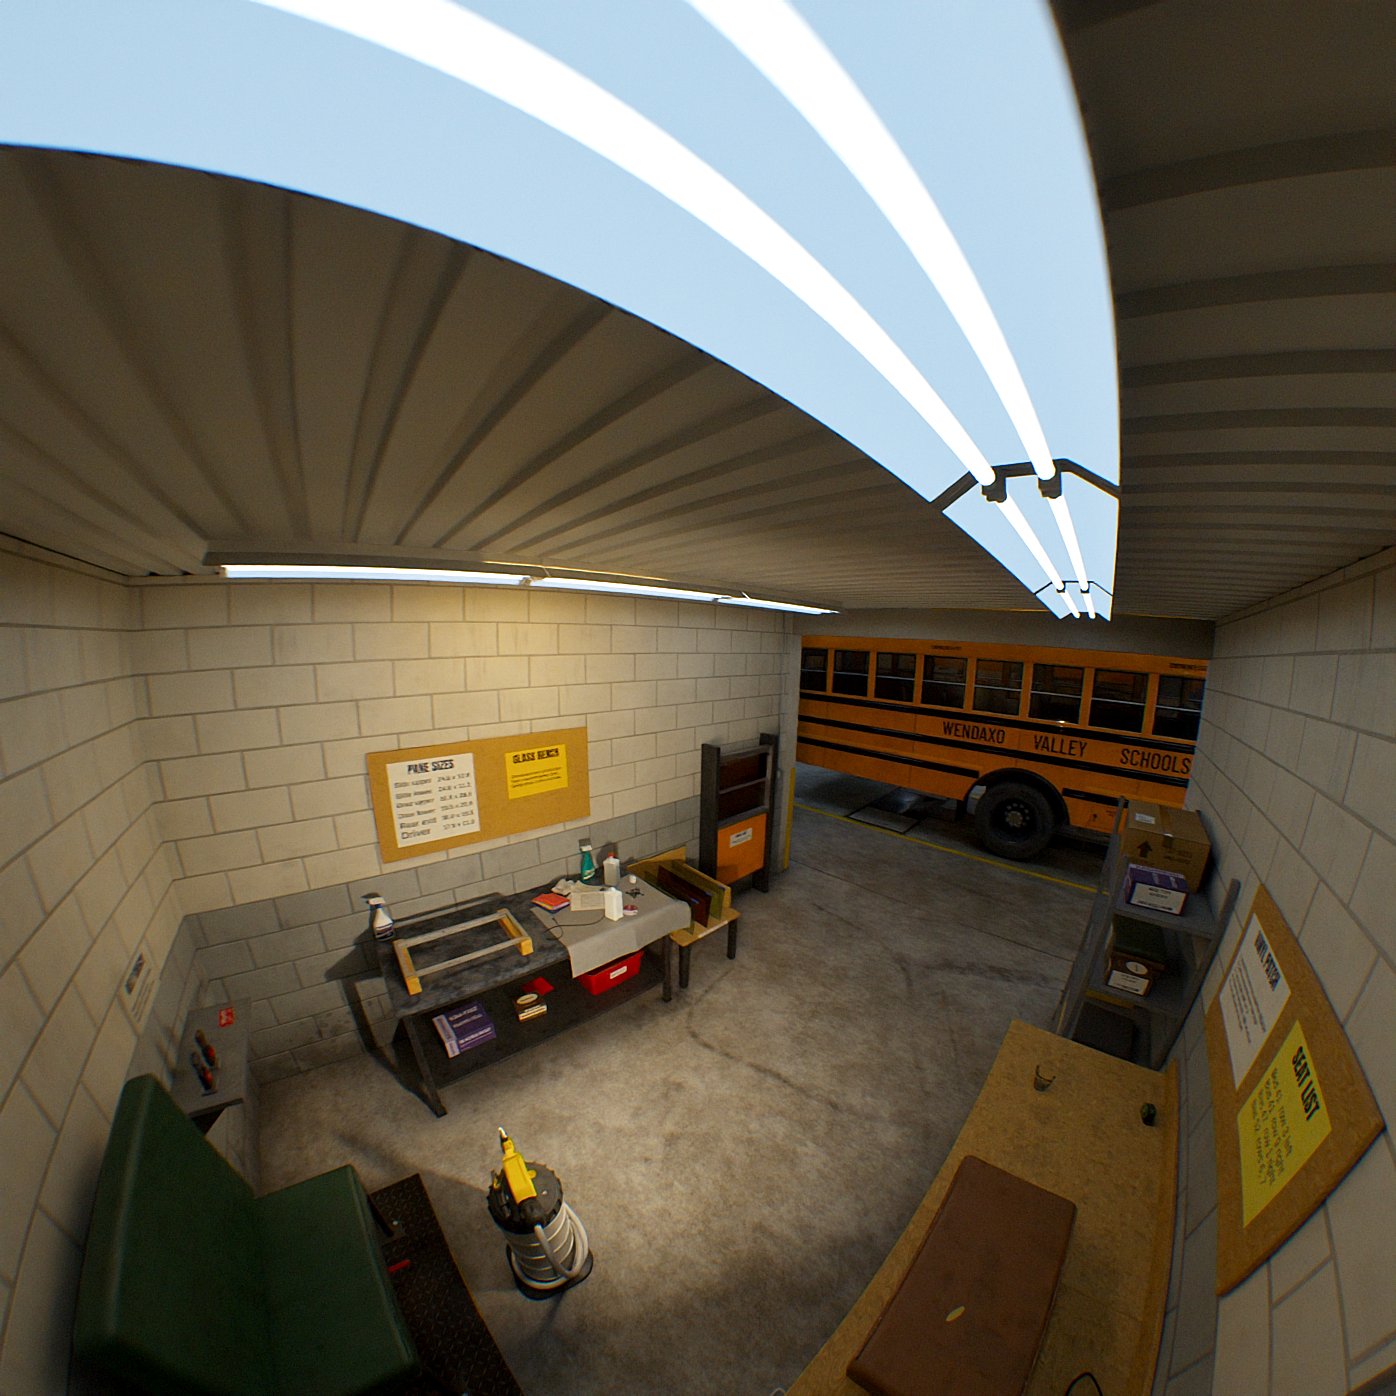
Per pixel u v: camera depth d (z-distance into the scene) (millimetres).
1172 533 847
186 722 1506
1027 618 3002
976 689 5557
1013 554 1068
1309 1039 507
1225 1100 728
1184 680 4979
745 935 3846
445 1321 809
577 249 224
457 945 2249
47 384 235
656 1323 1042
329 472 718
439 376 472
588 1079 2283
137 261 163
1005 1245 724
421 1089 2010
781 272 246
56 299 147
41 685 703
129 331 239
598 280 249
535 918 2601
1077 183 128
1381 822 493
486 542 1539
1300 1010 579
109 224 129
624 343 445
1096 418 363
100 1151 466
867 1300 728
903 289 283
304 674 1886
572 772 3057
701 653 3775
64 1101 434
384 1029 2258
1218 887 1421
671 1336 995
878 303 305
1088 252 169
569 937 2445
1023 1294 589
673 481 991
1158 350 311
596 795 3240
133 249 152
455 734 2493
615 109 132
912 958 3435
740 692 4168
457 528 1314
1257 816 1178
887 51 104
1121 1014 1843
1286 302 183
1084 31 80
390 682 2202
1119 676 11966
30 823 607
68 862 743
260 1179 1202
